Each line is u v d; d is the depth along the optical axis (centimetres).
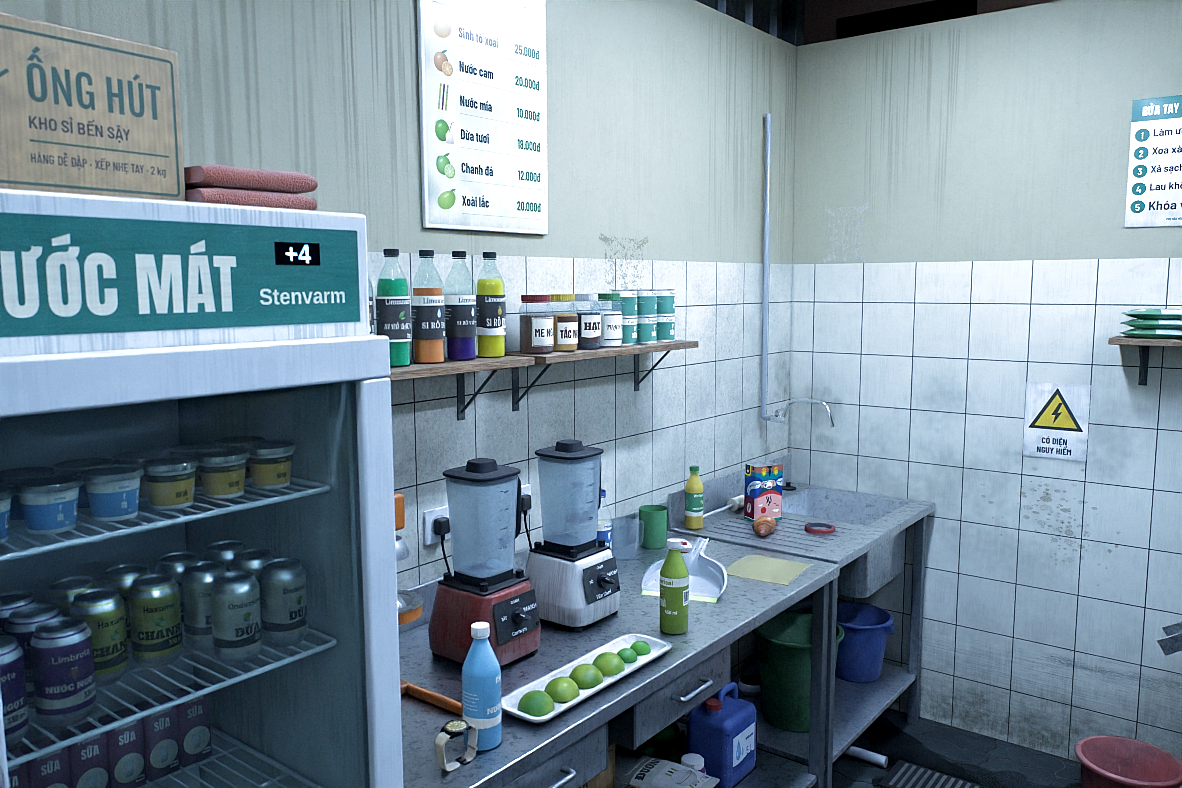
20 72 102.7
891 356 347.1
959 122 324.1
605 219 269.7
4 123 101.7
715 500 328.2
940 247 332.3
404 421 214.2
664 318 278.0
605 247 270.6
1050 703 324.1
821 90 354.0
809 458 372.1
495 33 227.0
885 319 347.2
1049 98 305.8
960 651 341.9
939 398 337.6
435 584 222.6
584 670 185.9
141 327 107.6
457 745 162.9
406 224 210.7
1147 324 281.6
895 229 341.7
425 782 150.9
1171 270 289.2
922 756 324.8
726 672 222.1
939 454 339.6
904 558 351.7
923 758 323.4
